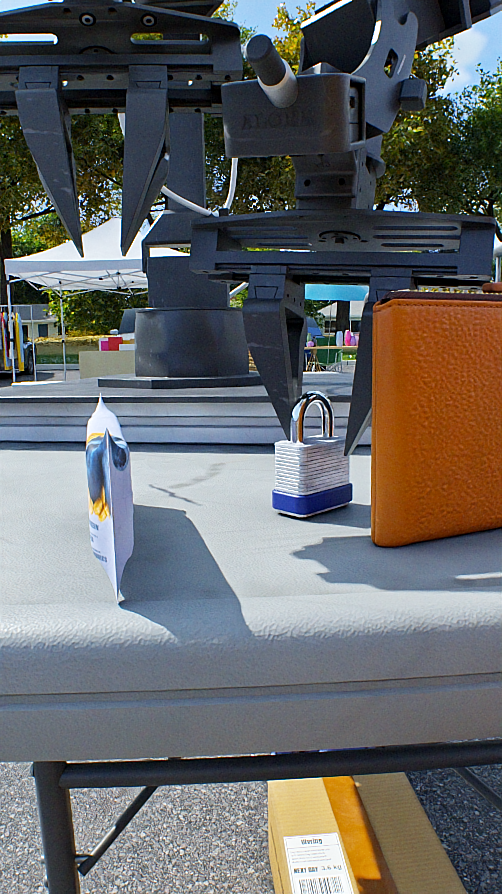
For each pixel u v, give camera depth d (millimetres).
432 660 198
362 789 926
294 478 307
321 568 241
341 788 927
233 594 217
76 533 292
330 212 276
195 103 329
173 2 624
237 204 29503
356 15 283
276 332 300
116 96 322
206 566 245
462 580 225
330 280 324
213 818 1064
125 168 291
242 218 296
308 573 236
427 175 26973
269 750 202
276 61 183
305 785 938
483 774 1156
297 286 322
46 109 282
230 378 611
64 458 494
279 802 902
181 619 199
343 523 301
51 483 402
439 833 1014
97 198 30242
